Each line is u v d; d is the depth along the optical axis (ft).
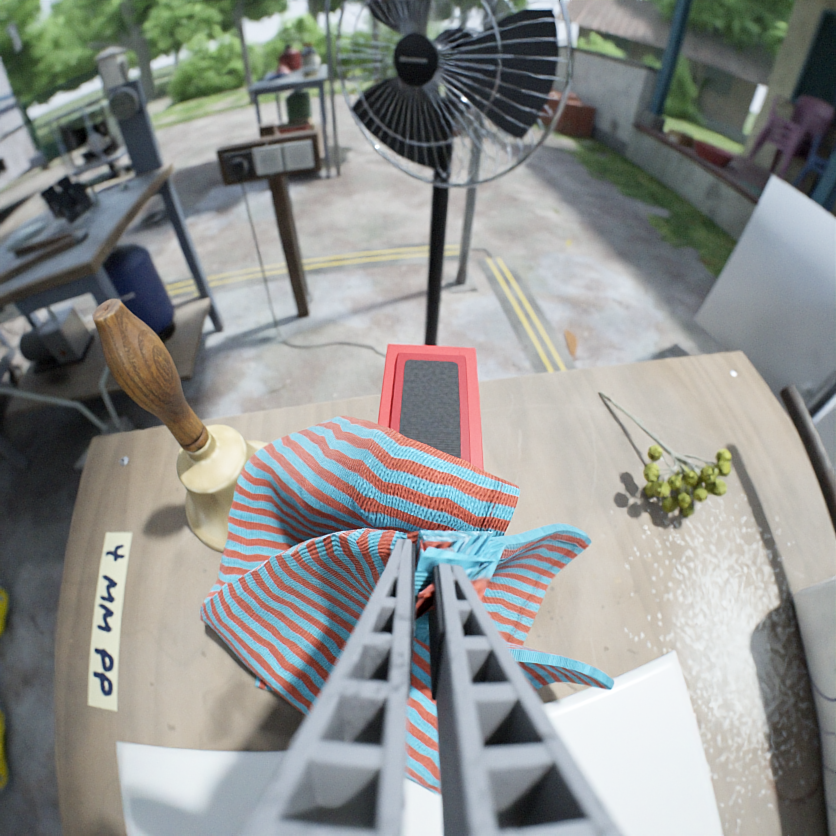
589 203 7.877
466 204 4.518
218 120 14.108
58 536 3.094
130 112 2.378
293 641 0.516
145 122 2.564
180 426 0.543
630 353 4.862
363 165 8.732
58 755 0.404
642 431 0.920
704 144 8.364
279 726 0.532
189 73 19.801
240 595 0.489
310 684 0.507
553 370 4.580
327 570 0.448
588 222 7.213
